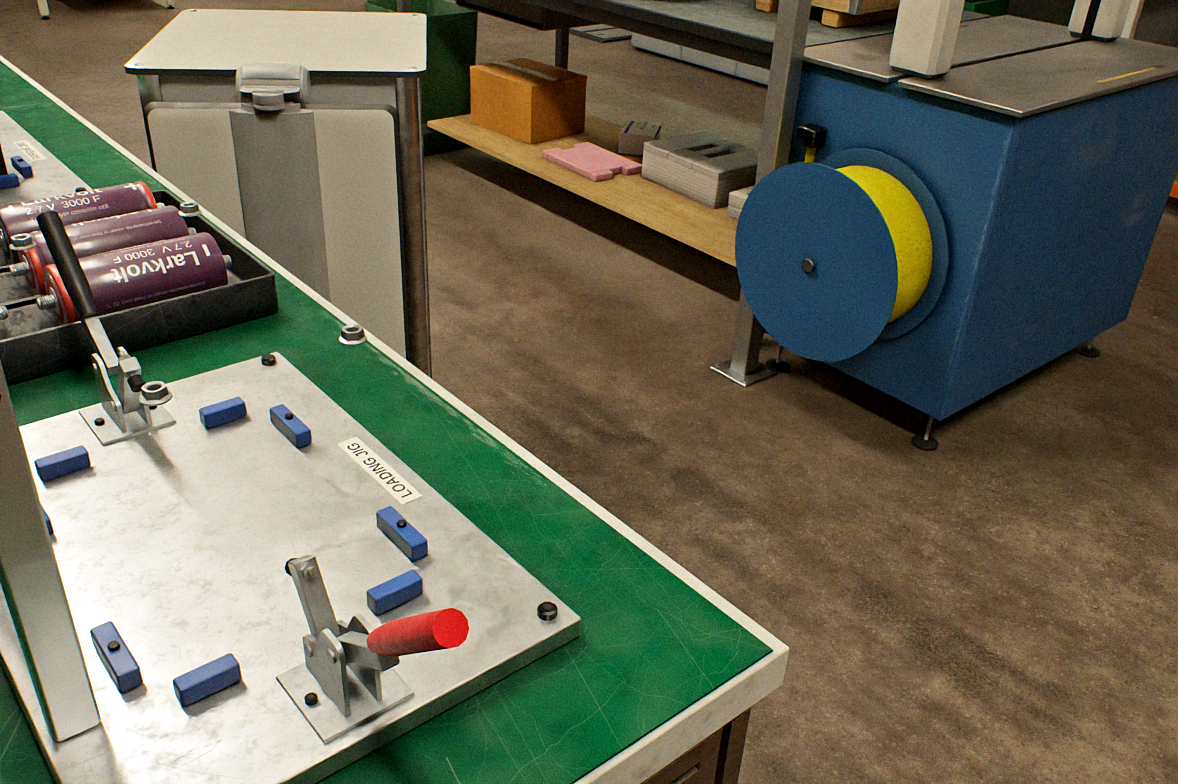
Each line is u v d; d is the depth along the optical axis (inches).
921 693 65.83
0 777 19.73
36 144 50.64
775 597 73.14
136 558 24.47
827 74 85.68
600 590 25.08
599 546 26.54
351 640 19.65
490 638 22.69
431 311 110.24
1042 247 85.73
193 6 246.70
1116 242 95.79
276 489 27.07
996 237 79.54
